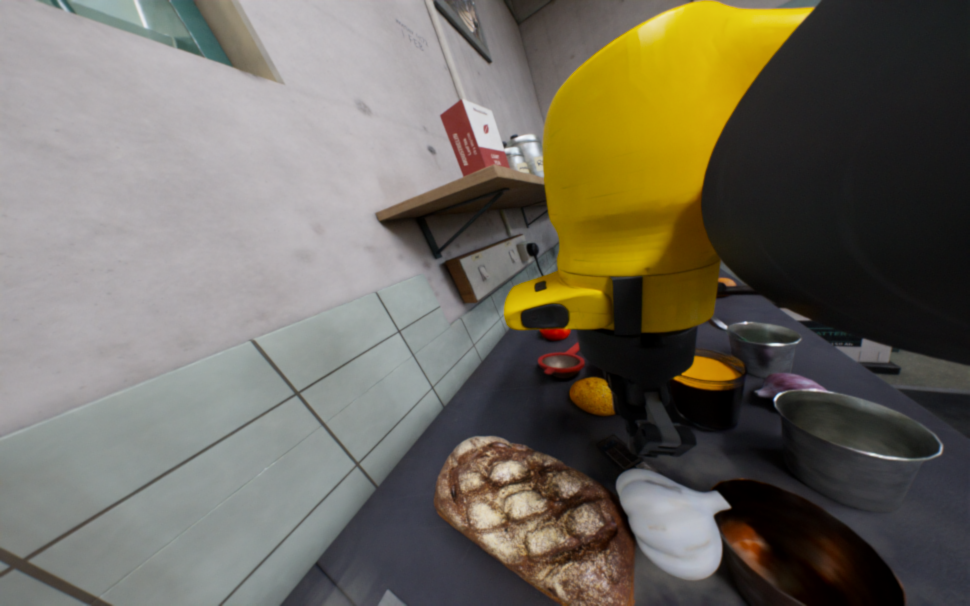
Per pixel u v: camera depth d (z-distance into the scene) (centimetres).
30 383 15.4
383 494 30.3
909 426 18.2
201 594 18.8
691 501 15.6
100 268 18.1
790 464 22.4
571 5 129.6
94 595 15.4
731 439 26.9
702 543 13.9
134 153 20.2
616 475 26.1
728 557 16.4
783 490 16.5
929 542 17.2
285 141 29.9
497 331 63.4
